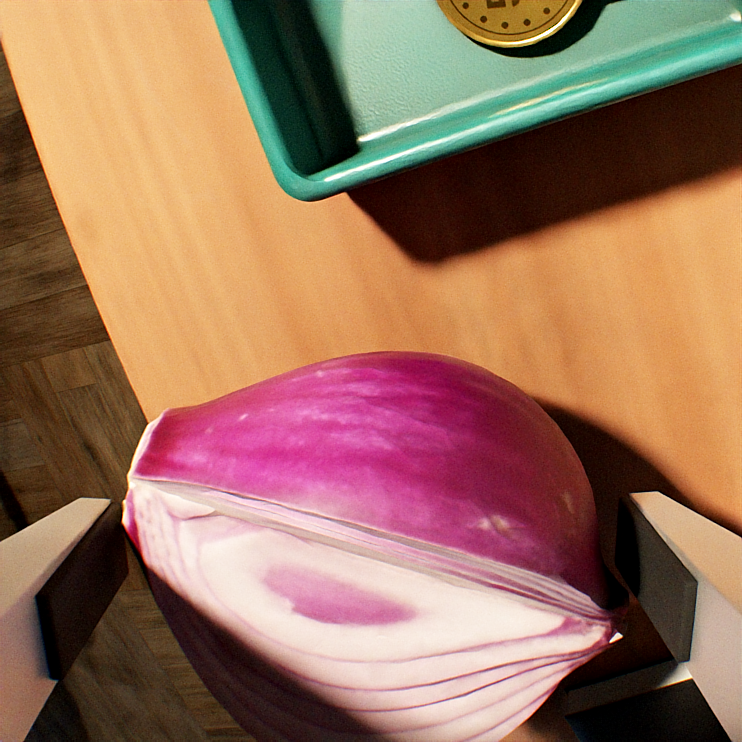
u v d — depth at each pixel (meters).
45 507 1.166
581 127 0.135
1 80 0.976
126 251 0.143
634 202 0.138
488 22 0.124
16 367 1.095
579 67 0.128
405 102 0.130
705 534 0.112
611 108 0.134
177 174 0.139
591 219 0.139
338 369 0.109
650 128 0.135
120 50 0.133
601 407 0.149
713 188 0.137
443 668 0.111
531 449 0.104
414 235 0.141
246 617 0.106
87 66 0.133
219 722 1.290
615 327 0.145
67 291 1.058
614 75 0.112
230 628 0.105
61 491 1.155
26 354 1.088
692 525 0.116
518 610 0.115
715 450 0.151
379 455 0.093
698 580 0.100
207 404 0.112
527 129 0.114
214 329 0.147
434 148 0.114
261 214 0.140
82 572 0.095
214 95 0.135
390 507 0.089
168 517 0.107
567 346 0.146
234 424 0.103
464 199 0.139
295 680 0.106
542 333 0.145
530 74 0.129
